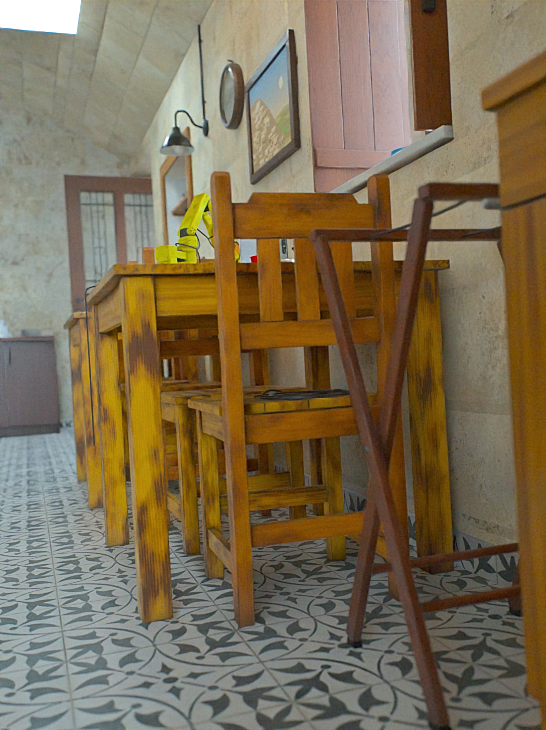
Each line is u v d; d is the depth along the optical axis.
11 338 5.875
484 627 1.409
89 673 1.301
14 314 6.315
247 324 1.491
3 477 3.753
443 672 1.226
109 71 5.012
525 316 0.902
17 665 1.357
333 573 1.802
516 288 0.915
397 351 1.115
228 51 3.465
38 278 6.380
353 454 2.380
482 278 1.661
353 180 2.217
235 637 1.427
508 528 1.627
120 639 1.452
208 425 1.726
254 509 1.854
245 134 3.289
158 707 1.159
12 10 4.576
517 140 0.898
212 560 1.811
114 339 2.198
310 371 2.411
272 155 2.911
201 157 4.078
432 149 1.848
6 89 6.018
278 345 1.509
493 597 1.129
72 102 5.832
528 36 1.475
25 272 6.347
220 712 1.130
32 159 6.371
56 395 6.029
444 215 1.794
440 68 1.816
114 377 2.197
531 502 0.912
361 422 1.202
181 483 2.055
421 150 1.851
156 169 5.393
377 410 1.575
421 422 1.747
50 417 6.013
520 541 0.937
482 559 1.707
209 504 1.809
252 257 2.080
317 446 2.404
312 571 1.828
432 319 1.752
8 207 6.307
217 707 1.147
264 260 1.506
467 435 1.755
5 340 5.861
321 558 1.939
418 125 1.799
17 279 6.325
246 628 1.471
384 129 2.513
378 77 2.506
